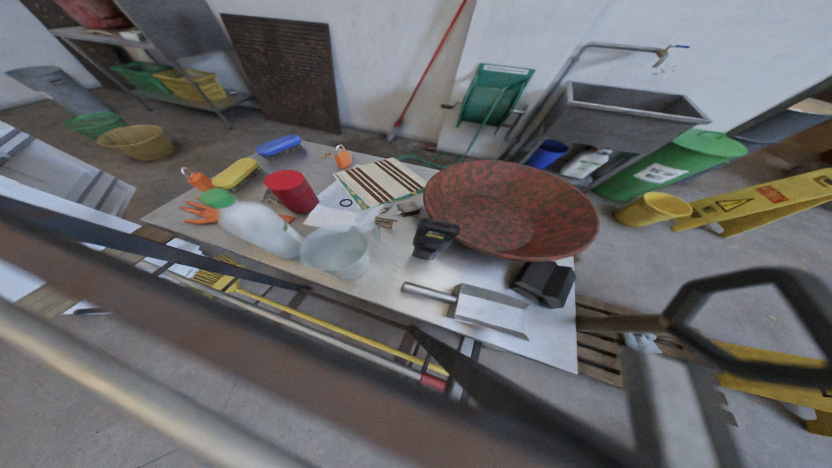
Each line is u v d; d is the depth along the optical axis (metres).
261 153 0.632
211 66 2.212
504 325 0.374
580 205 0.450
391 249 0.471
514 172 0.534
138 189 1.626
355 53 1.629
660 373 0.158
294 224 0.509
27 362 0.919
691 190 1.792
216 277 0.852
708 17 0.980
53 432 0.786
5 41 2.243
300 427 0.812
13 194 0.611
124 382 0.149
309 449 0.776
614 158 1.708
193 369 0.919
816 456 0.798
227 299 0.582
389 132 2.082
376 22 1.409
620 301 1.161
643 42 1.111
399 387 0.099
